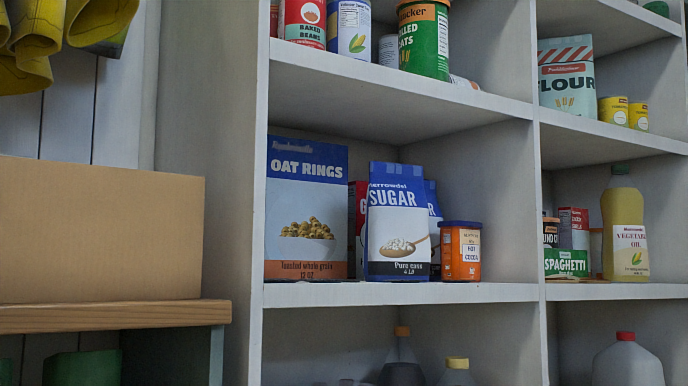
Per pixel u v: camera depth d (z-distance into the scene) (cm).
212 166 95.2
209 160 96.3
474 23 135.2
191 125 103.5
